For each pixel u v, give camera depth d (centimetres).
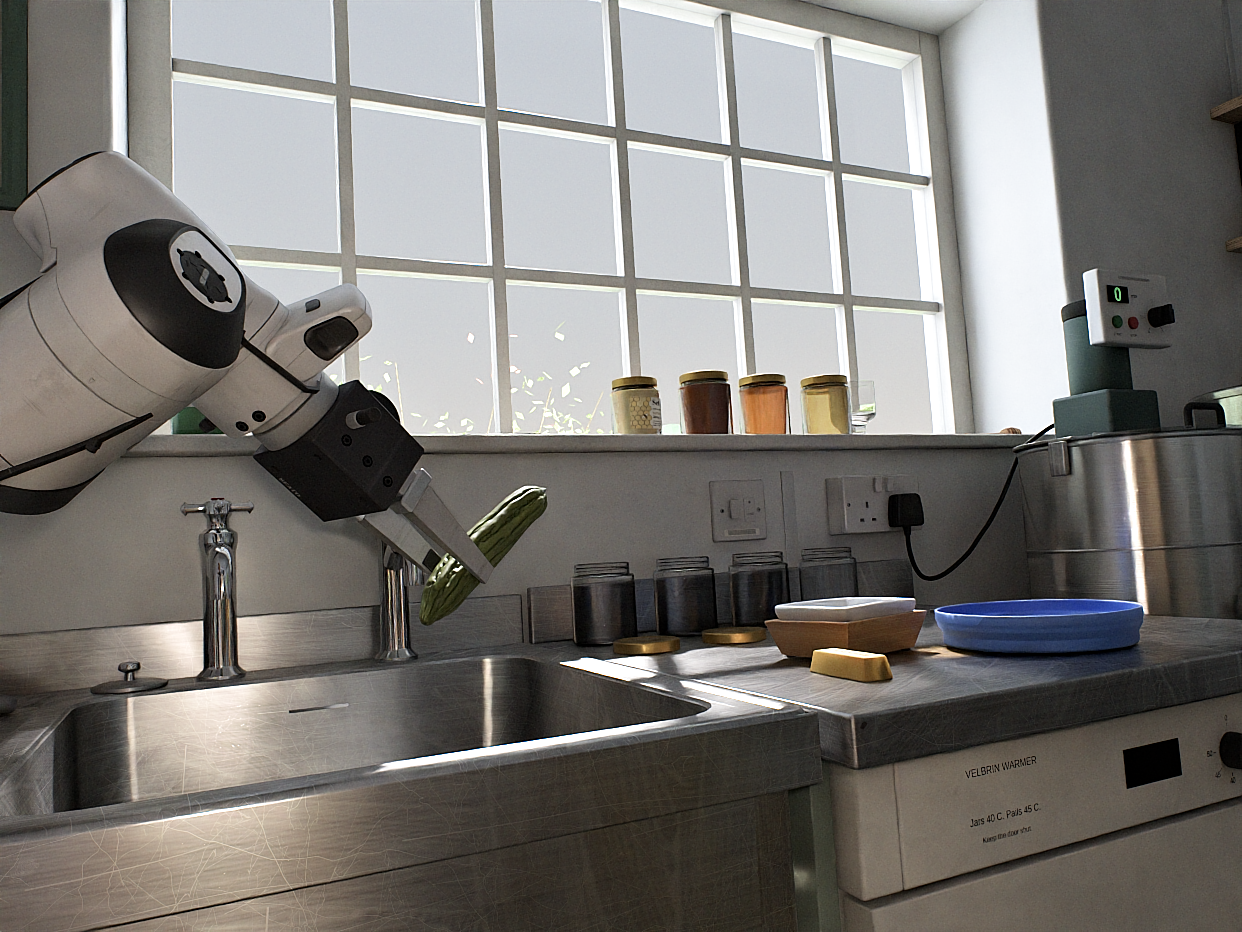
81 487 51.3
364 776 47.2
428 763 50.0
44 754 65.1
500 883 49.6
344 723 93.5
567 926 51.0
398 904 47.3
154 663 94.5
